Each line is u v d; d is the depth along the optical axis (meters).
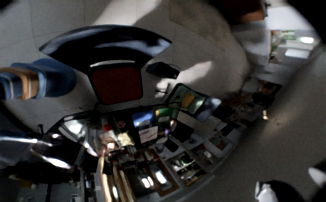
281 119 0.961
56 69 0.434
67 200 0.804
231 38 0.900
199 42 0.873
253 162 0.926
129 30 0.143
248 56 1.586
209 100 0.901
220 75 1.707
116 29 0.130
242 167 1.108
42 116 0.711
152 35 0.173
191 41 0.834
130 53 0.320
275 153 0.545
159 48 0.258
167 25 0.576
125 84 0.608
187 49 0.929
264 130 1.630
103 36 0.150
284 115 0.891
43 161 1.152
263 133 1.556
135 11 0.356
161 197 1.341
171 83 1.310
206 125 2.690
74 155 0.564
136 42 0.219
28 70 0.200
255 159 0.954
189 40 0.814
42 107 0.655
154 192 3.166
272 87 1.997
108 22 0.391
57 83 0.496
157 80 1.170
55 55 0.128
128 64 0.520
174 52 0.916
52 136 0.248
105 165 1.148
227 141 3.444
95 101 0.999
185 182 1.567
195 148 3.384
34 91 0.291
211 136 3.701
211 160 2.817
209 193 0.964
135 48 0.269
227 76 1.893
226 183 0.966
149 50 0.285
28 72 0.195
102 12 0.276
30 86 0.239
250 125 3.884
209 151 3.307
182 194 1.374
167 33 0.670
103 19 0.346
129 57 0.372
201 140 3.558
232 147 3.293
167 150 2.663
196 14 0.453
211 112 0.902
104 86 0.548
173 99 0.956
